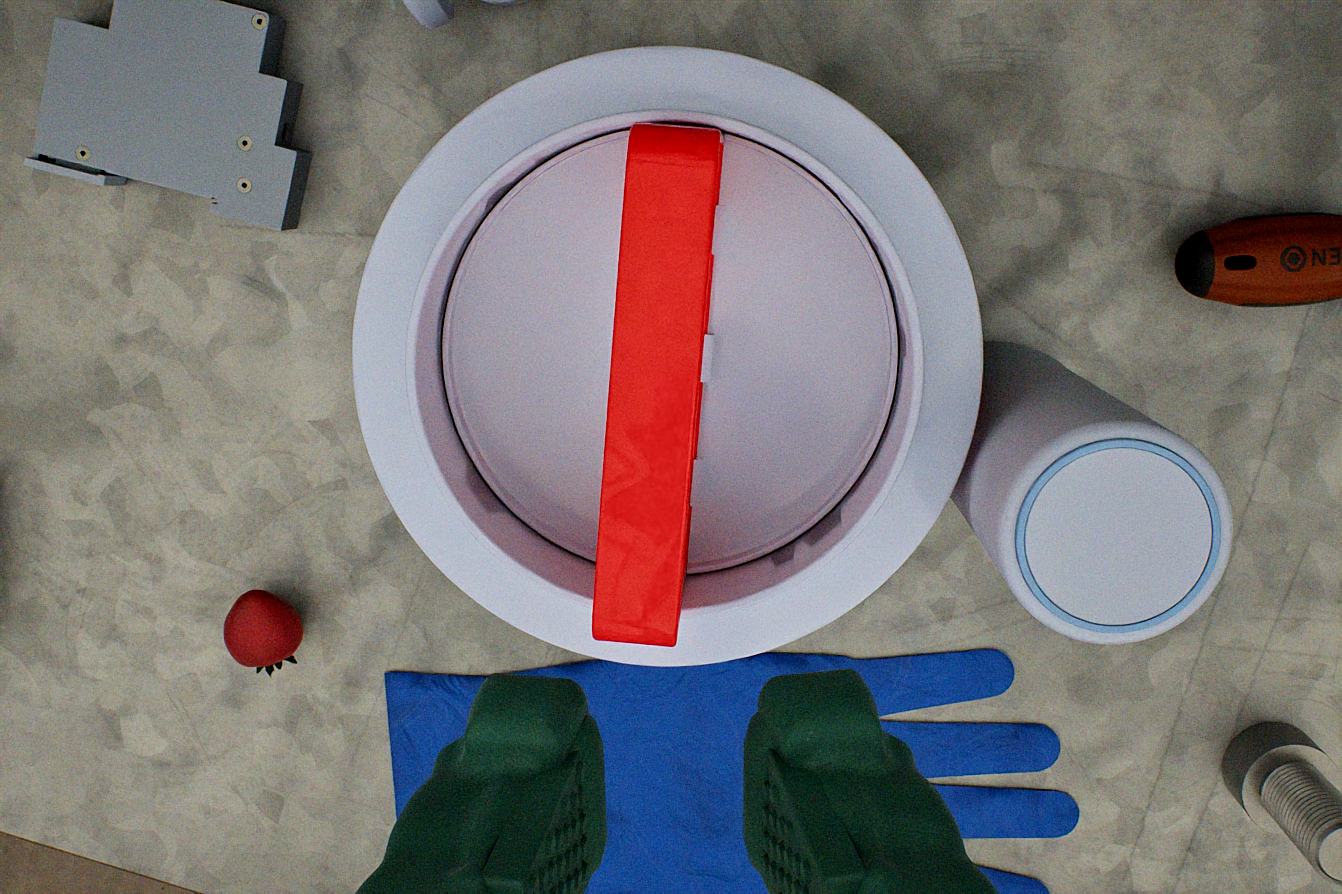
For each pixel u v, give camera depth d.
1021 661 0.493
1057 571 0.325
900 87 0.462
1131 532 0.323
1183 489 0.320
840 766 0.209
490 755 0.212
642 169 0.307
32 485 0.499
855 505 0.373
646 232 0.308
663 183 0.307
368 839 0.517
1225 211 0.464
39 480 0.499
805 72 0.462
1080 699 0.495
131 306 0.486
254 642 0.480
